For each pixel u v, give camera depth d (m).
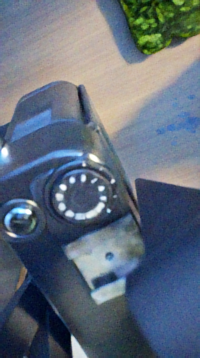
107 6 0.225
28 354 0.317
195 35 0.227
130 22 0.223
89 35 0.236
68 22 0.231
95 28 0.233
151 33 0.226
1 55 0.246
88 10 0.227
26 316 0.108
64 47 0.241
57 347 0.110
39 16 0.230
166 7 0.217
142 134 0.281
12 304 0.111
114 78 0.253
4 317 0.106
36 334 0.114
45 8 0.227
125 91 0.259
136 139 0.284
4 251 0.375
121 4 0.217
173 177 0.307
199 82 0.253
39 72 0.252
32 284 0.117
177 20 0.221
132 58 0.244
